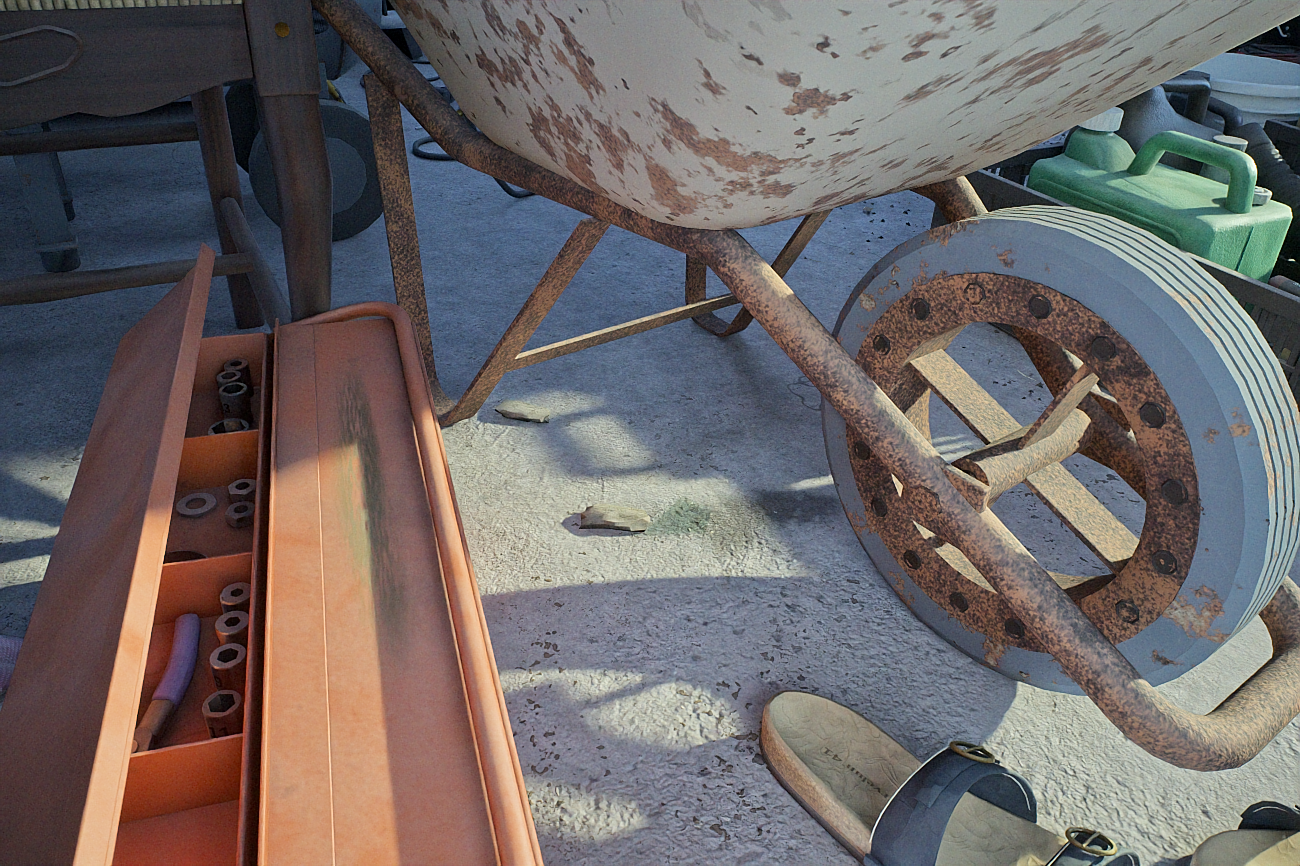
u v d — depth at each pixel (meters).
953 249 0.655
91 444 0.595
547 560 0.841
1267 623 0.661
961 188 0.811
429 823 0.388
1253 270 1.087
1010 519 0.917
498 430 1.016
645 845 0.611
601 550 0.855
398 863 0.373
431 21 0.711
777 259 1.060
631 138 0.592
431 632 0.478
